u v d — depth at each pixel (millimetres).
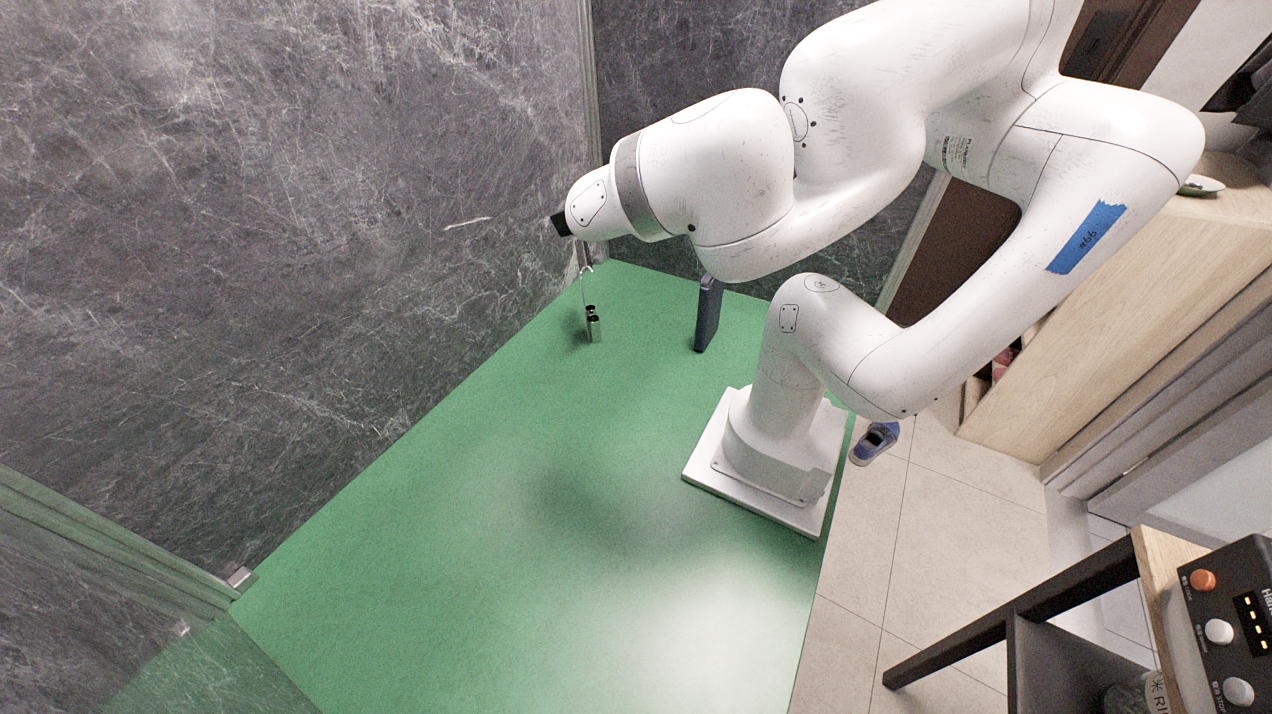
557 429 661
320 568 522
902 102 261
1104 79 1262
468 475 608
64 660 222
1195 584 403
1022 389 1372
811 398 470
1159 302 1074
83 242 328
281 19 386
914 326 335
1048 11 261
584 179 328
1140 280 1067
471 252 667
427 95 526
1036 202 293
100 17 302
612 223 313
